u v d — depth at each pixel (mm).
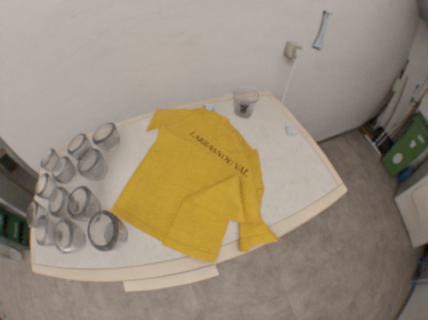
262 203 344
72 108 418
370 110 1463
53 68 258
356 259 805
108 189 350
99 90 430
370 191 1201
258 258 942
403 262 535
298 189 363
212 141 446
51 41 183
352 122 1519
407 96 880
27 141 358
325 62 634
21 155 370
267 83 684
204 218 319
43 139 419
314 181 376
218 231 303
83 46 275
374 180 1283
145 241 285
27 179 1142
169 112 524
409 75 690
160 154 416
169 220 315
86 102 436
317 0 313
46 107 337
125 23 290
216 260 270
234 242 292
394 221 914
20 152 356
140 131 473
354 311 472
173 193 352
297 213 325
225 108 543
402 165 1055
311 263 875
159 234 295
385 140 1463
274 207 337
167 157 411
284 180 379
